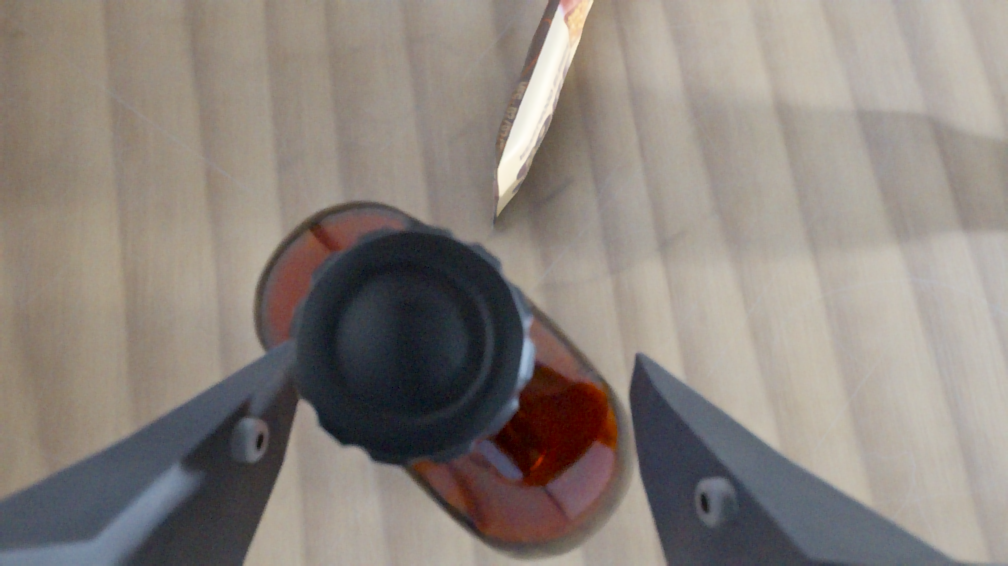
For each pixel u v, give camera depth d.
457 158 0.318
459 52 0.329
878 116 0.328
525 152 0.267
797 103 0.328
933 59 0.335
